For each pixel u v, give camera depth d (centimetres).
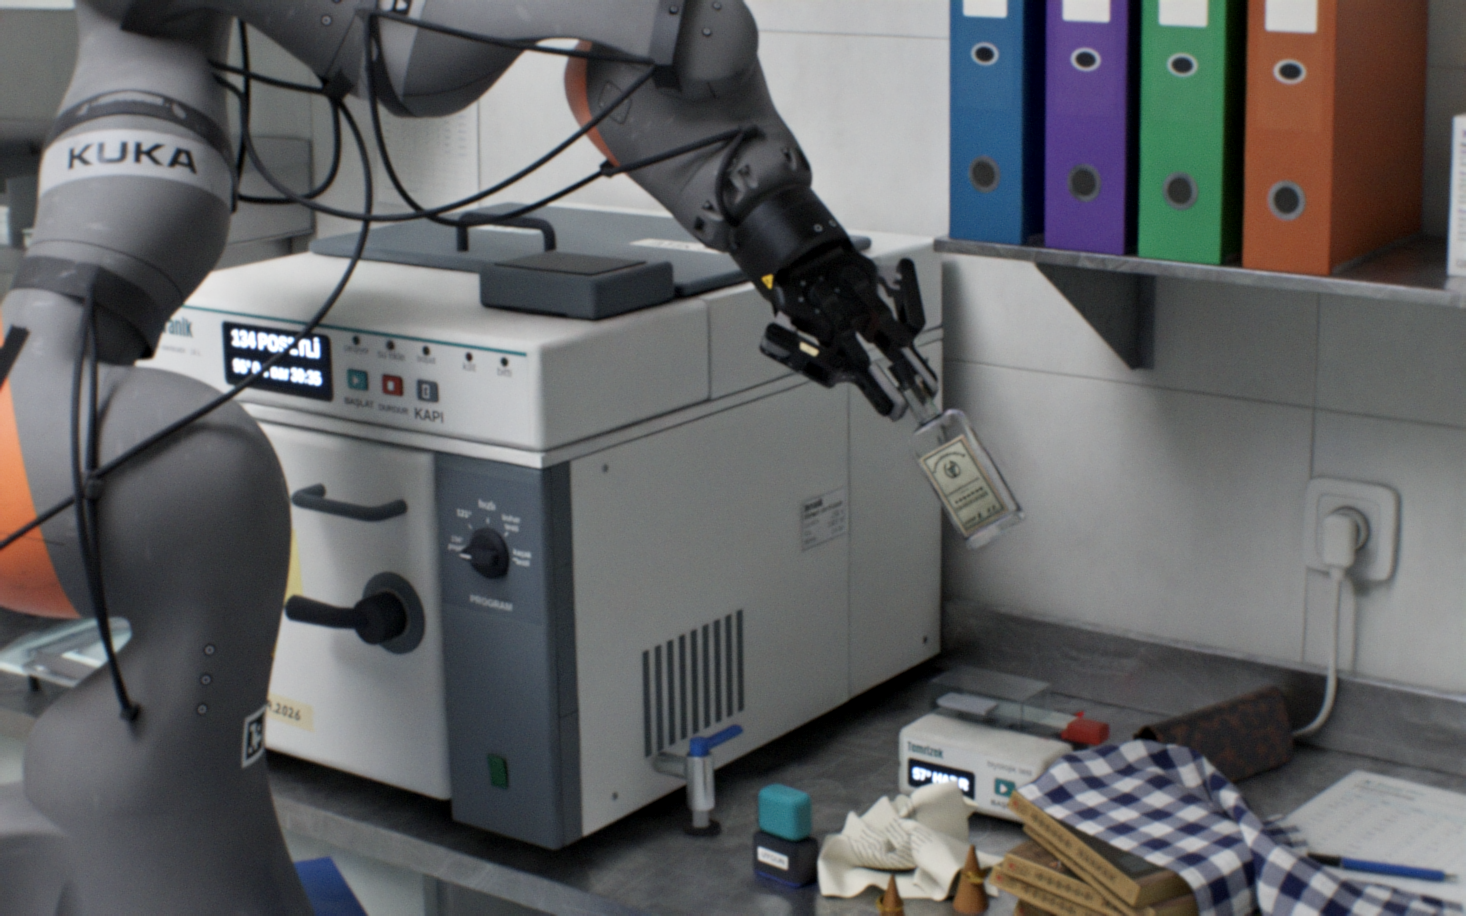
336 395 194.0
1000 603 233.0
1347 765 209.5
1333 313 206.9
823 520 215.1
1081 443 224.2
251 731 166.1
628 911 185.1
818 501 214.0
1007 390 227.7
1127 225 191.2
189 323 202.7
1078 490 225.4
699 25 169.4
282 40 172.6
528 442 182.9
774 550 209.5
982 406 229.7
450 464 188.2
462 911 205.5
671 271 195.0
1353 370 206.9
